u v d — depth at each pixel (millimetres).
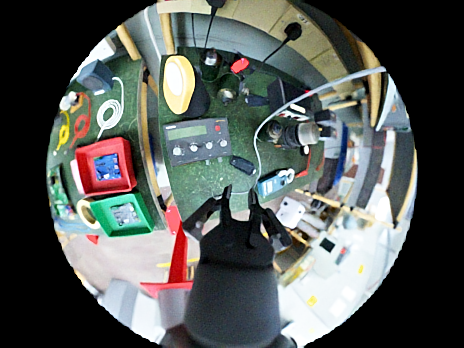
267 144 308
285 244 83
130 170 167
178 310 179
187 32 109
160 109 180
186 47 149
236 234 89
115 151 152
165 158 211
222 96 193
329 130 332
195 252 1135
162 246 942
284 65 253
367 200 340
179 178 232
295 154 373
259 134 266
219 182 274
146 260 874
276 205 1502
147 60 152
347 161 921
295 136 277
